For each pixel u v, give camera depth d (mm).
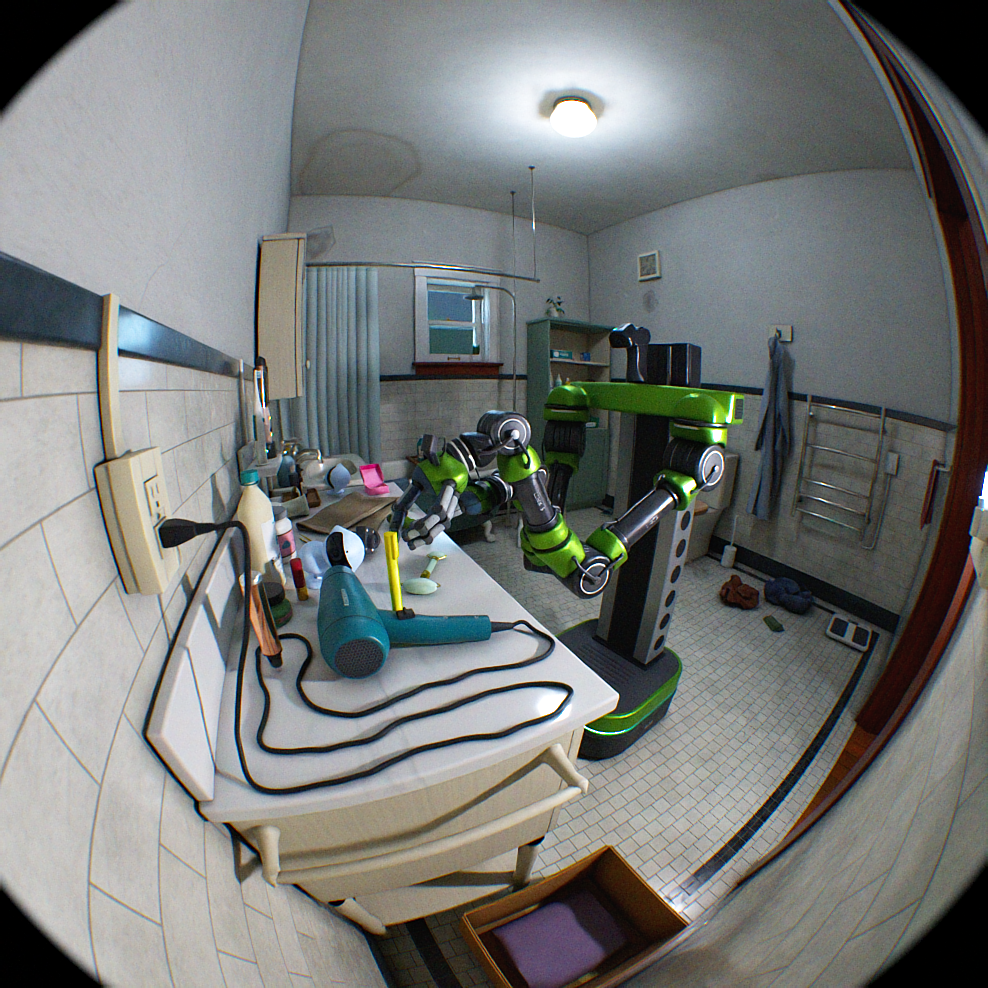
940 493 957
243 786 240
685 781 934
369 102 1214
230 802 218
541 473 783
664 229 2490
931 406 1037
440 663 449
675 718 1224
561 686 402
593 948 407
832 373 1624
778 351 1865
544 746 386
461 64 973
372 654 397
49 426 132
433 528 547
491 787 371
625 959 378
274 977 99
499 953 446
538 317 3359
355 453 2136
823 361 1663
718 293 2250
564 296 3411
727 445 2474
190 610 351
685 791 895
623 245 2947
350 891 343
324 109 1192
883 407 1290
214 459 591
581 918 503
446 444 607
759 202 1657
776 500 2151
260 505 551
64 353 139
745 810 751
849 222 1137
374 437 2161
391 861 247
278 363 1201
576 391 1092
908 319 1035
